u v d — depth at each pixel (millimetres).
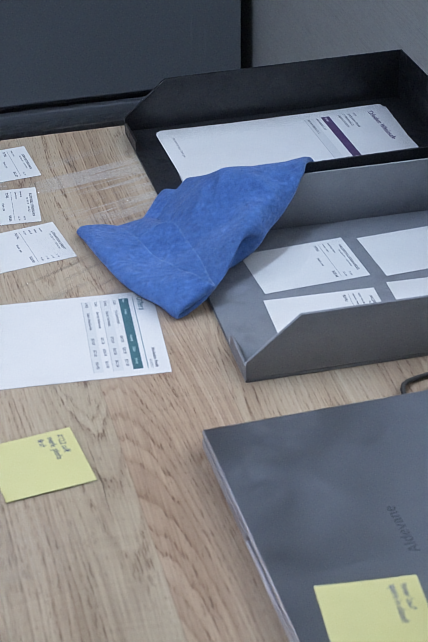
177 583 1090
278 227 1524
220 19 2673
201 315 1397
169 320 1390
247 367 1293
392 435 1204
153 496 1174
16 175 1641
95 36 2629
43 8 2576
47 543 1129
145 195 1599
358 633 1015
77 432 1246
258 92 1743
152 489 1182
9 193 1606
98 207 1577
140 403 1280
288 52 2536
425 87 1708
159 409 1272
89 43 2633
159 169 1641
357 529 1108
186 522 1148
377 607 1036
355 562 1077
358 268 1457
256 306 1401
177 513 1157
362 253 1482
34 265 1477
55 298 1425
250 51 2782
